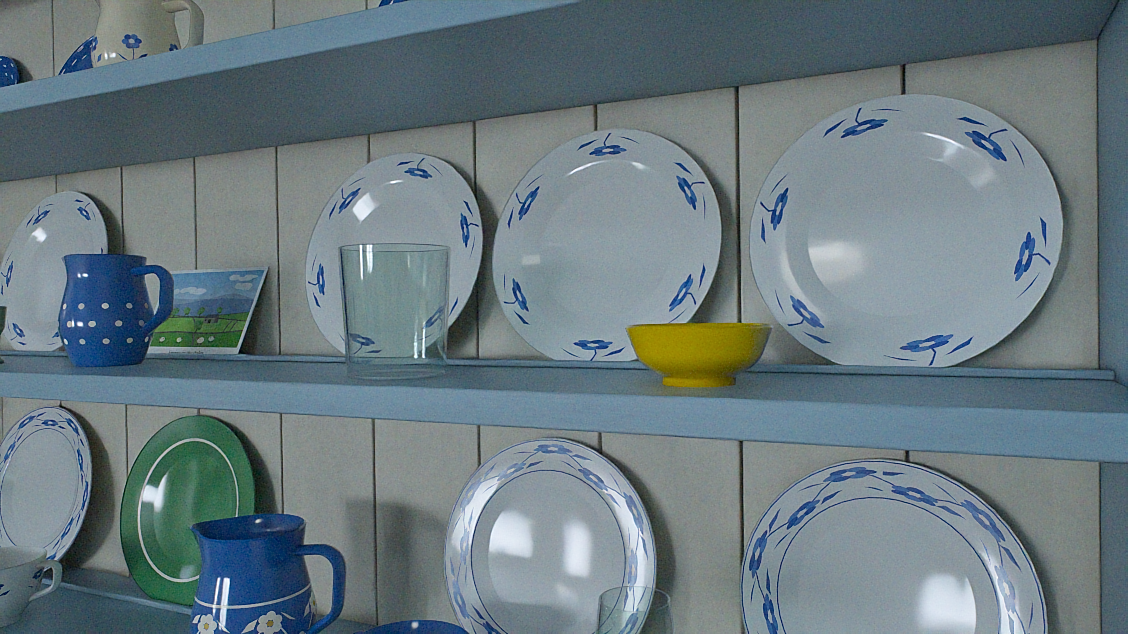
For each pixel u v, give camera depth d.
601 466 0.673
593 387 0.482
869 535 0.584
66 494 0.962
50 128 0.740
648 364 0.482
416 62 0.556
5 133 0.758
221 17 0.867
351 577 0.803
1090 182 0.531
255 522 0.716
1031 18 0.487
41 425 0.996
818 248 0.586
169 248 0.907
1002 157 0.538
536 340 0.661
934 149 0.562
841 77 0.597
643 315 0.628
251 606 0.636
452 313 0.701
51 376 0.656
